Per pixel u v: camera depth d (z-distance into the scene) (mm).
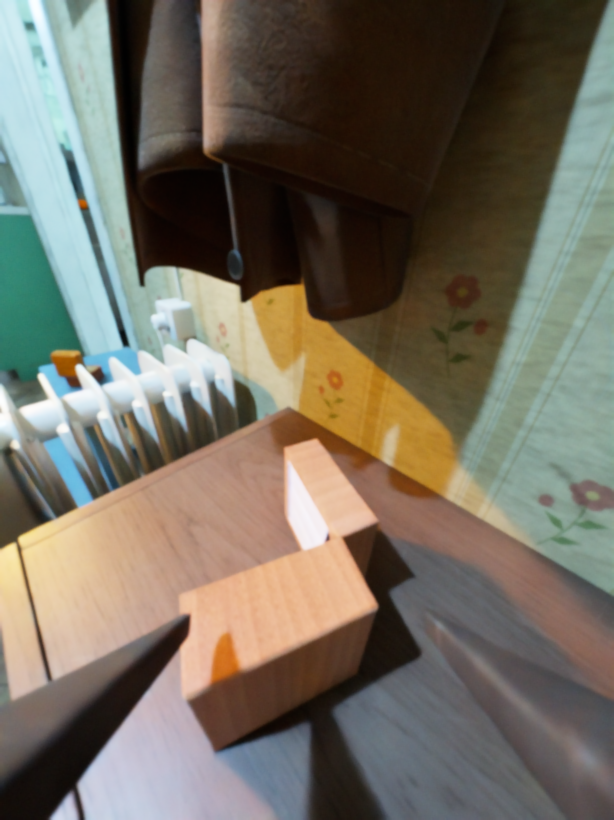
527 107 185
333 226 206
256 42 113
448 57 133
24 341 1528
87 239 1402
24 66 1092
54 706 64
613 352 197
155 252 268
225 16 112
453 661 97
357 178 144
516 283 220
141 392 402
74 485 718
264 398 522
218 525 288
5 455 361
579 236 189
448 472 317
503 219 212
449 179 225
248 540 276
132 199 201
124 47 185
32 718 61
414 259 264
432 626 113
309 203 198
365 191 148
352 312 244
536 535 276
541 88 178
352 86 124
